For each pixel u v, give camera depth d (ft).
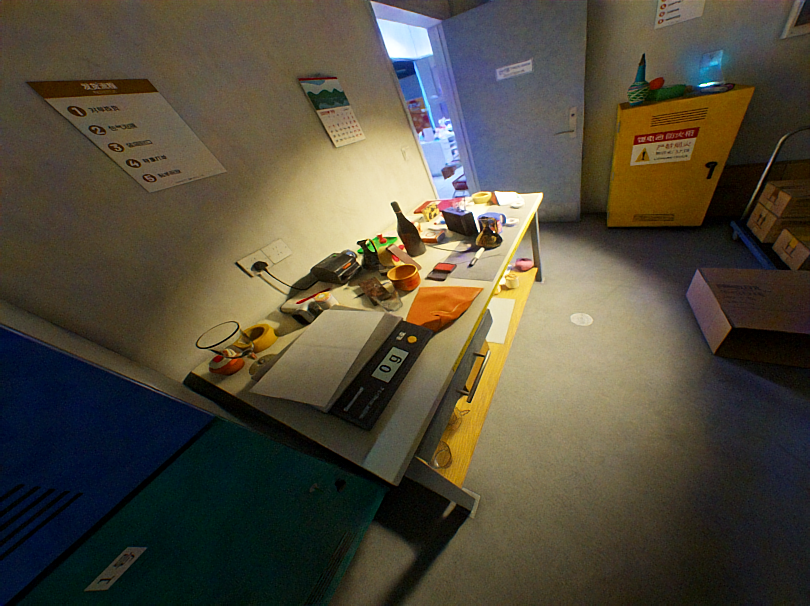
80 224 2.008
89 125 2.005
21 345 1.036
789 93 5.326
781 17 4.747
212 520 1.630
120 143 2.140
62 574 1.159
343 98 3.894
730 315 3.565
